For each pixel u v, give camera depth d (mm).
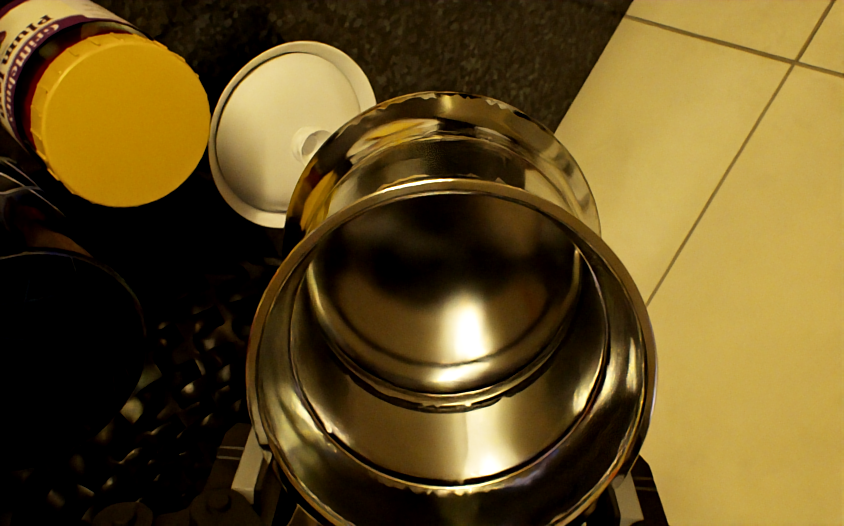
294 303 240
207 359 435
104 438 418
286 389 236
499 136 300
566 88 677
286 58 487
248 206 510
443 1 586
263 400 219
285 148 490
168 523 207
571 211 284
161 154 399
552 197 263
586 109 675
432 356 326
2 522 421
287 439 229
